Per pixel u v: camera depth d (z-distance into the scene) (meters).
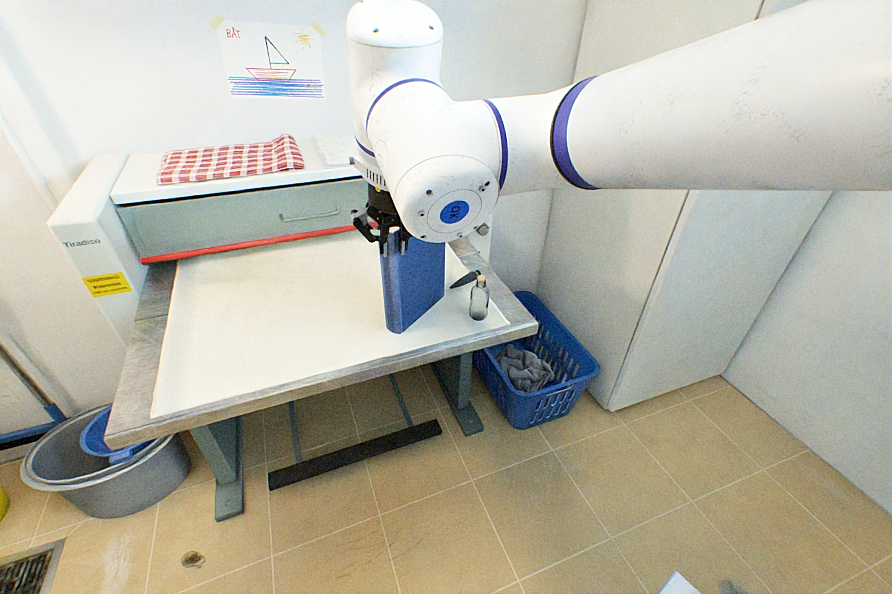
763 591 1.262
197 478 1.508
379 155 0.430
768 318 1.668
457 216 0.413
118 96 1.089
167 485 1.435
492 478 1.517
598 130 0.337
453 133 0.393
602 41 1.335
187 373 0.780
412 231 0.412
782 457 1.606
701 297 1.453
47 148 1.098
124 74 1.069
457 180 0.374
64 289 1.299
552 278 1.884
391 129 0.411
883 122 0.185
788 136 0.219
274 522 1.391
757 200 1.256
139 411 0.715
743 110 0.234
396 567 1.291
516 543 1.348
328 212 1.077
